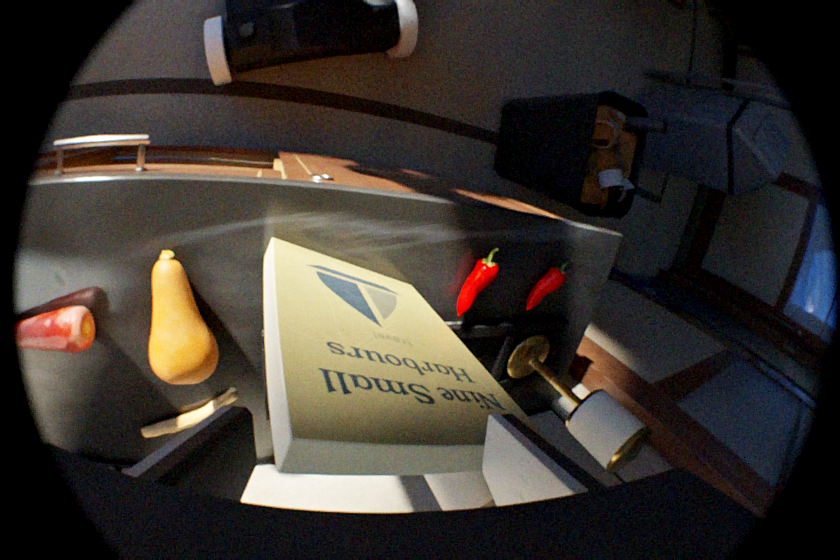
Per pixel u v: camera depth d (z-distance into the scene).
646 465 0.520
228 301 0.305
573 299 0.526
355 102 1.007
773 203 1.544
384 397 0.161
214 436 0.064
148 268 0.256
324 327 0.196
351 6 0.709
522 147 1.129
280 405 0.128
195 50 0.723
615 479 0.486
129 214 0.229
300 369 0.148
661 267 2.279
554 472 0.058
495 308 0.458
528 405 0.614
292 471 0.116
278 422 0.125
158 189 0.234
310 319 0.196
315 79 0.923
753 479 0.410
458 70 1.085
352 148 1.074
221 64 0.660
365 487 0.414
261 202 0.280
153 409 0.311
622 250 1.944
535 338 0.494
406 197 0.337
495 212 0.389
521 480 0.071
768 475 0.430
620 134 0.908
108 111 0.670
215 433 0.066
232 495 0.067
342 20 0.721
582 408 0.382
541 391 0.611
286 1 0.653
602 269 0.527
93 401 0.270
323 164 0.635
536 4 1.054
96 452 0.291
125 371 0.280
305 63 0.886
